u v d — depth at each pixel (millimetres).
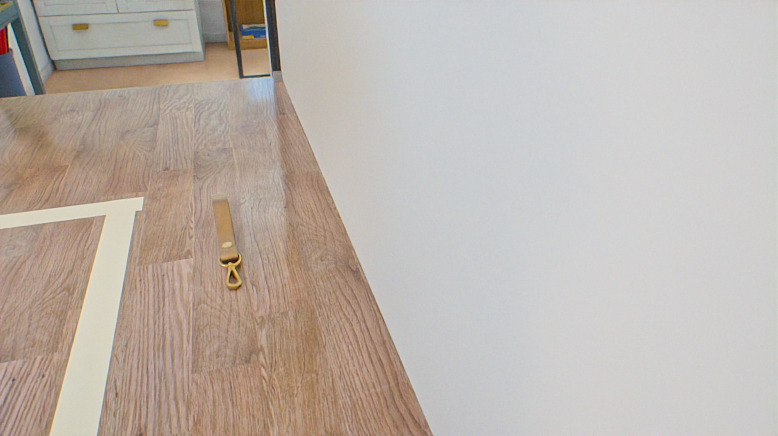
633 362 190
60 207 749
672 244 165
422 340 437
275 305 580
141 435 445
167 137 951
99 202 761
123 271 629
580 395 225
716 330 153
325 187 801
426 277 404
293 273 627
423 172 378
